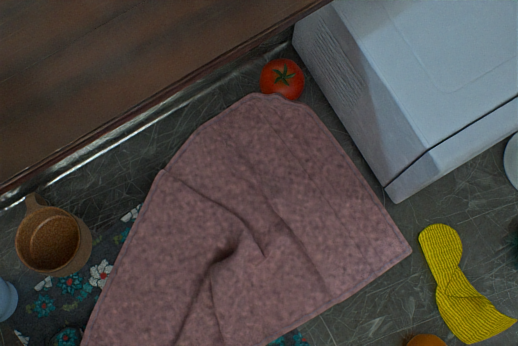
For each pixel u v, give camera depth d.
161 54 0.732
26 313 0.992
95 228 1.023
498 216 1.034
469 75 0.795
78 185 1.036
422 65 0.798
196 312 0.981
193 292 0.997
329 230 1.020
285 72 1.020
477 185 1.044
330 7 0.825
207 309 0.984
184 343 0.971
